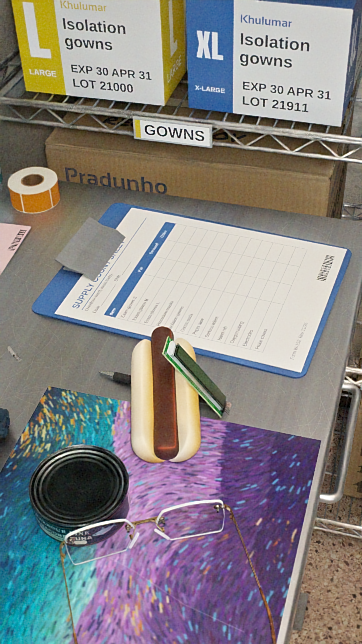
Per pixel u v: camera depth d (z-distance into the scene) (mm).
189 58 1027
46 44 1068
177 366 756
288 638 631
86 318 903
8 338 889
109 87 1084
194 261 972
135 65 1052
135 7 1000
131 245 999
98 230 1004
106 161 1193
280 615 639
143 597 654
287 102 1025
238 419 794
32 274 970
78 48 1058
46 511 682
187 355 765
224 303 914
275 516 707
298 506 714
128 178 1202
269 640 624
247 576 665
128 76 1065
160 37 1017
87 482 704
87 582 666
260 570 669
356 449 1468
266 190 1153
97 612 646
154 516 711
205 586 660
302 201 1149
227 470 746
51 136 1212
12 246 1010
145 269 963
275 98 1027
